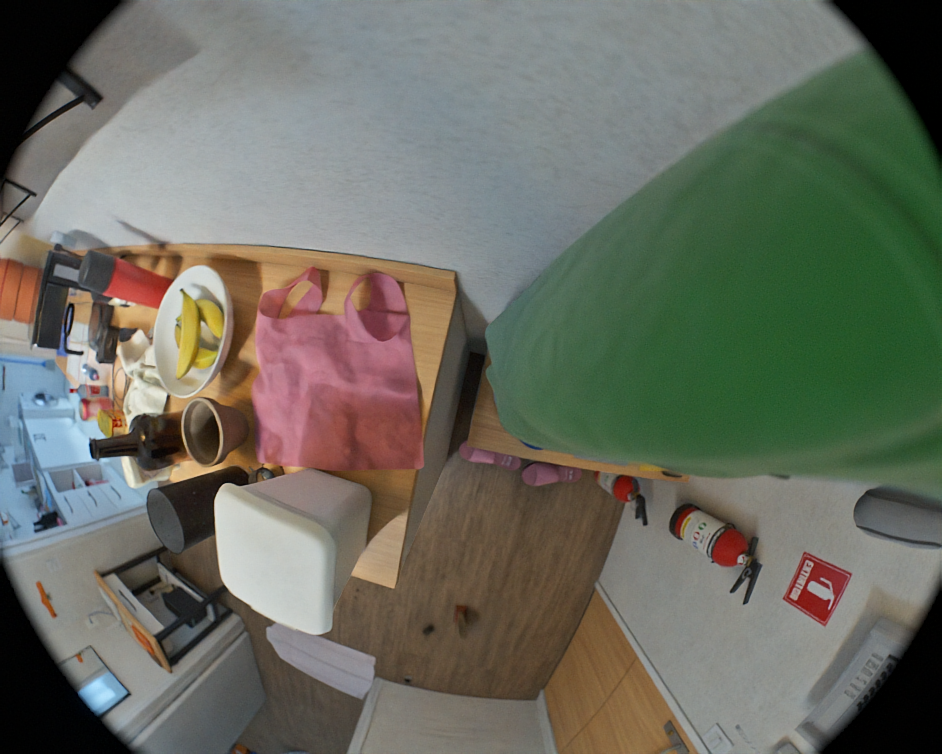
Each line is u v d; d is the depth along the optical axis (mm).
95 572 513
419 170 202
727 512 688
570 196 198
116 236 353
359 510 381
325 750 1172
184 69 64
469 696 1260
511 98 121
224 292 390
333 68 103
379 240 352
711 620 545
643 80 85
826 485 364
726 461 54
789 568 380
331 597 258
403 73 110
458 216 265
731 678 339
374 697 1087
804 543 368
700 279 53
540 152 160
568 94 109
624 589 1065
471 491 1338
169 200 240
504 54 93
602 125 123
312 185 234
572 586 1310
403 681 1267
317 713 1223
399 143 172
